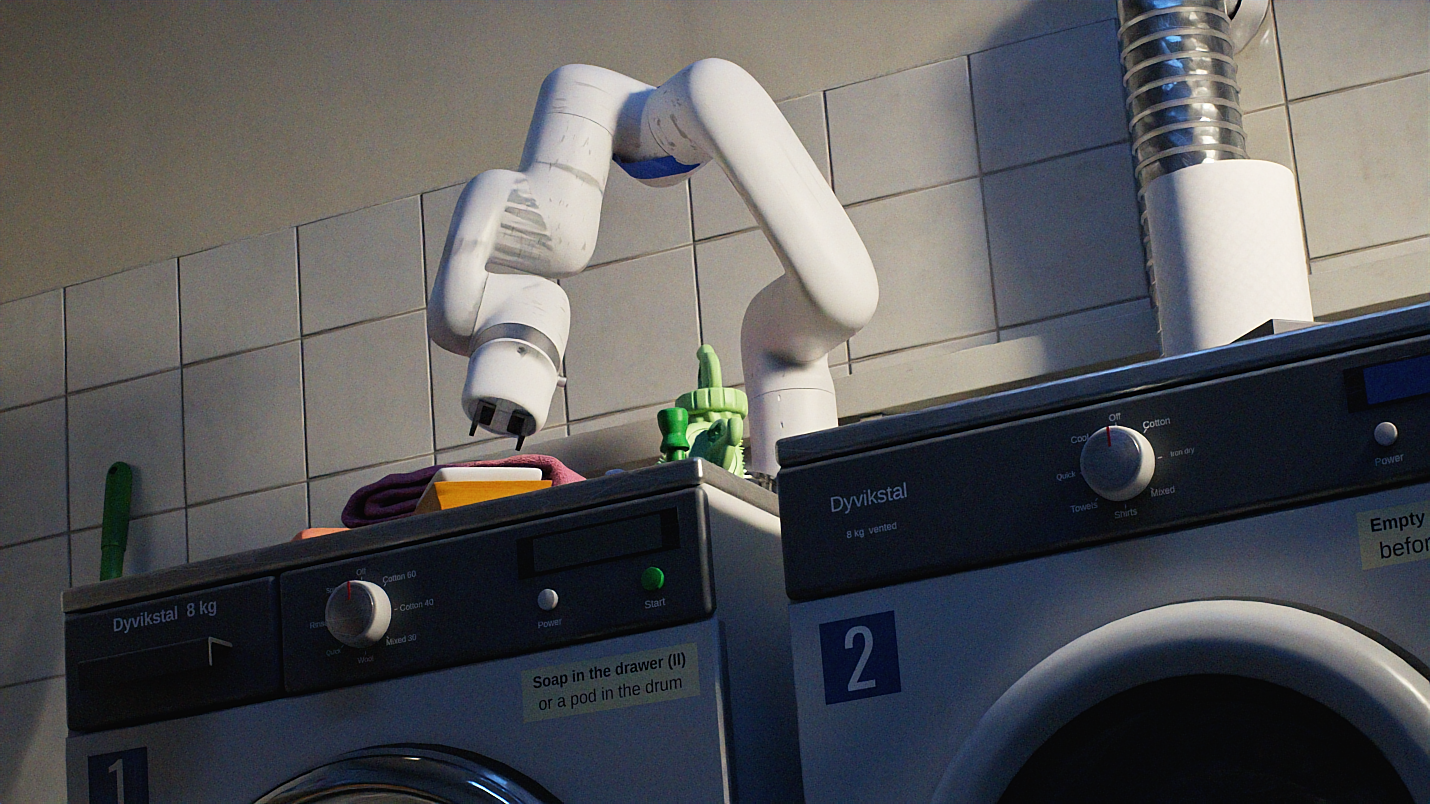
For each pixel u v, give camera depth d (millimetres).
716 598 2501
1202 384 2356
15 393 3638
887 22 3267
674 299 3295
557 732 2525
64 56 3726
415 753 2540
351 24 3556
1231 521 2327
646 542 2523
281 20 3599
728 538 2542
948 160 3196
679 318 3288
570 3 3437
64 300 3639
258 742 2643
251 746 2645
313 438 3448
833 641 2441
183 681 2683
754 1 3340
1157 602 2337
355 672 2612
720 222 3291
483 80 3463
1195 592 2327
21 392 3634
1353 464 2292
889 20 3267
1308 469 2306
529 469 2704
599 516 2547
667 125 2961
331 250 3491
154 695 2693
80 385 3600
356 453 3420
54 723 3514
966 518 2412
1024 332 3120
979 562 2404
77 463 3578
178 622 2698
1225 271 2650
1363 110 3020
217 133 3603
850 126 3252
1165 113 2947
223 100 3609
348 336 3457
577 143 2953
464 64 3479
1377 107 3014
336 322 3468
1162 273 2694
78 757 2718
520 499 2584
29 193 3703
